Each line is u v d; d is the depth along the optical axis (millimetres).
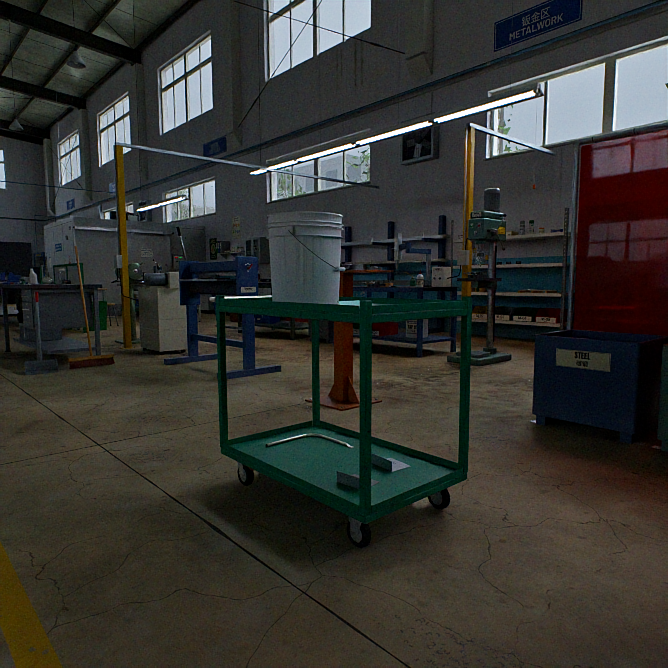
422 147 8924
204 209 15064
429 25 8520
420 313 1705
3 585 1508
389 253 9514
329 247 1977
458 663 1194
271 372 4975
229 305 2122
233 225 13716
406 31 8686
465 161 5900
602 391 2851
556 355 3029
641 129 3189
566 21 6980
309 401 3763
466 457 1947
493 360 5451
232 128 12936
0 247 10377
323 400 3762
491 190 5491
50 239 14270
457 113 5488
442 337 6356
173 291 6258
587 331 3363
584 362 2912
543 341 3083
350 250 10391
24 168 26936
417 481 1876
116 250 13294
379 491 1788
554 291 7118
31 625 1332
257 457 2138
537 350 3115
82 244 12747
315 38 10919
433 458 2079
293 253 1946
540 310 7178
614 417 2813
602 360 2838
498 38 7729
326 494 1736
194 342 5667
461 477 1937
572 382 2971
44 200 27654
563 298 6781
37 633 1302
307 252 1942
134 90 17288
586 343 2896
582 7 6826
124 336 6826
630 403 2748
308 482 1807
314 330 2548
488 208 5529
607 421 2842
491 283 5615
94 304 5604
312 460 2099
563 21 7010
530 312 7545
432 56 8628
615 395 2801
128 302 6800
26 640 1276
